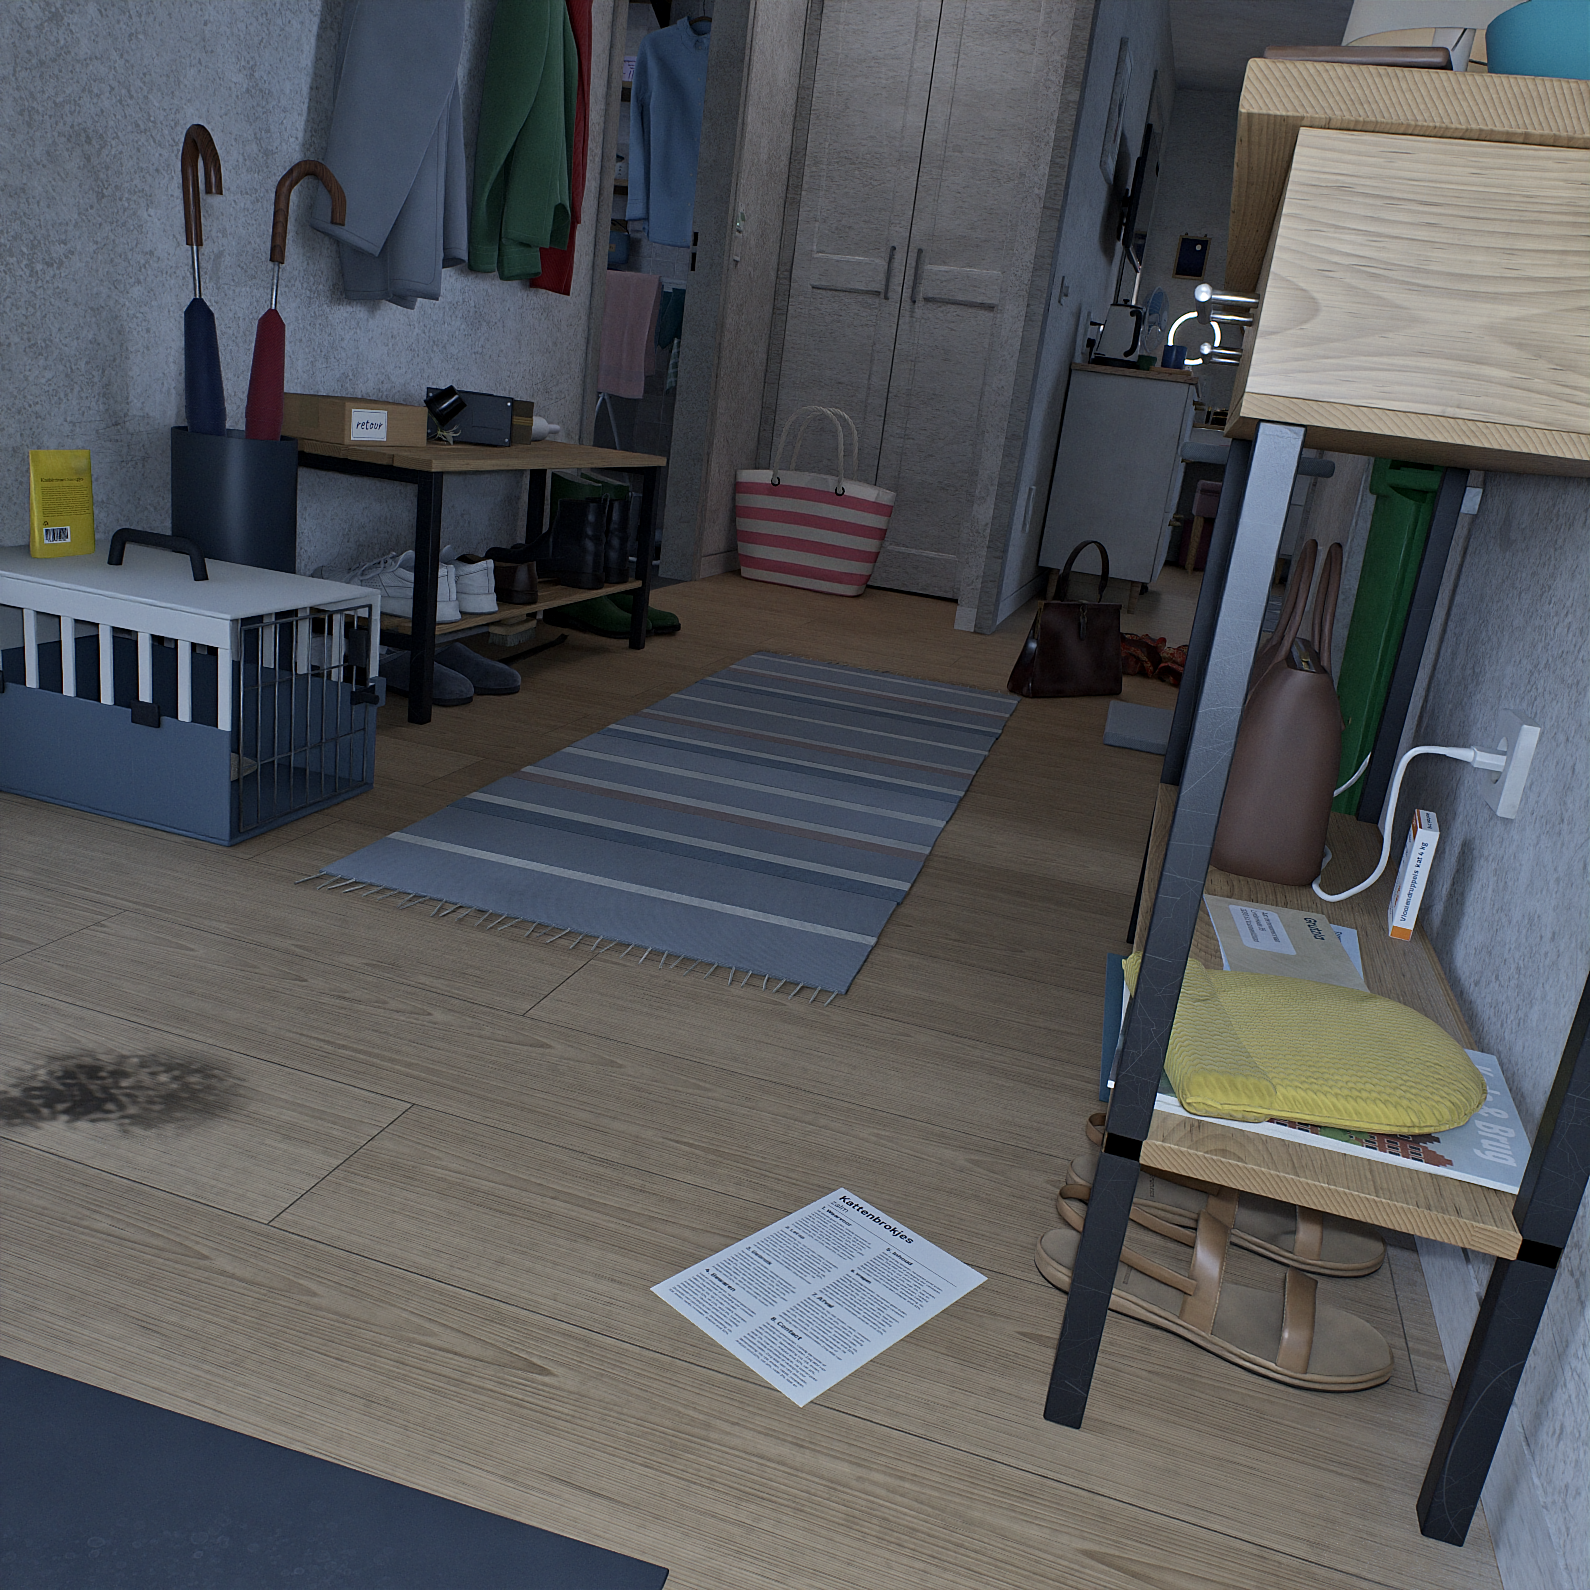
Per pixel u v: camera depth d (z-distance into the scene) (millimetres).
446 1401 820
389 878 1600
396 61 2206
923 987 1506
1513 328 639
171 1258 913
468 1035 1267
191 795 1640
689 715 2579
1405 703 1554
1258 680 1359
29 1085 1091
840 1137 1175
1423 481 1923
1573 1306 771
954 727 2772
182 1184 992
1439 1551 803
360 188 2224
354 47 2182
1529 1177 755
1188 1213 1097
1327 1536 804
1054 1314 976
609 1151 1108
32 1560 674
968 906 1776
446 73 2241
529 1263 957
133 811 1672
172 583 1702
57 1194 962
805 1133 1175
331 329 2389
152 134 1918
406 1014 1291
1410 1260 1101
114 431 1962
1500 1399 778
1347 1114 803
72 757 1680
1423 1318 1027
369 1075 1175
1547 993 929
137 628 1603
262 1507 724
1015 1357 926
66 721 1669
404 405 2337
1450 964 1208
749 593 4278
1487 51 706
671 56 4650
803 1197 1080
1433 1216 764
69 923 1387
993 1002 1491
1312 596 3180
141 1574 675
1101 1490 818
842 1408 857
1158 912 767
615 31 3142
